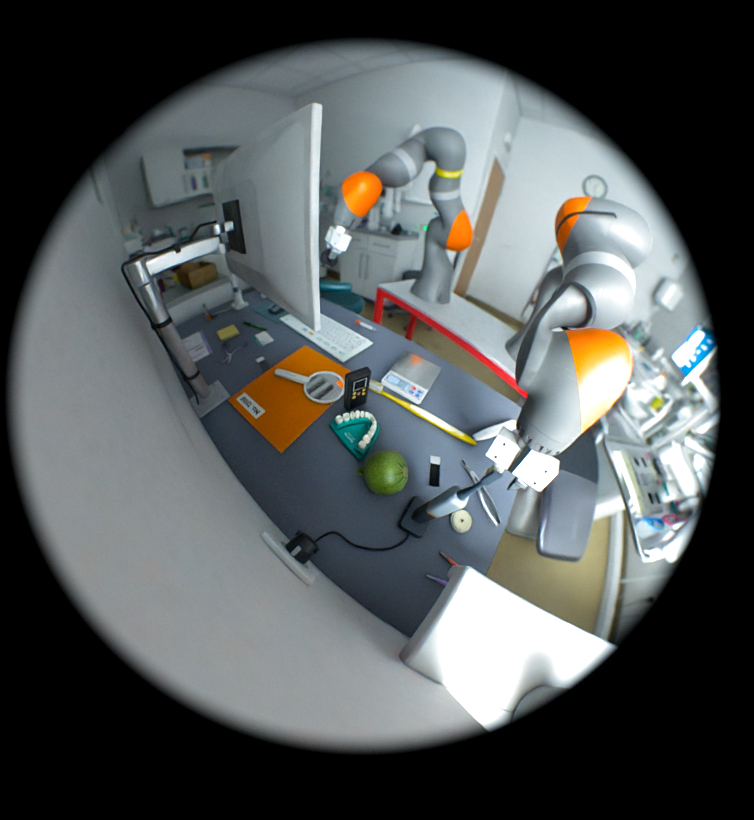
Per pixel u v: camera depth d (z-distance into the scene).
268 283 0.344
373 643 0.133
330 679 0.053
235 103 0.950
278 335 0.727
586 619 0.509
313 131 0.127
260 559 0.146
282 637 0.066
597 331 0.170
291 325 0.754
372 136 1.394
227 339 0.695
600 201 0.171
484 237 2.204
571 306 0.221
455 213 0.663
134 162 0.747
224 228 0.300
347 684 0.054
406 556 0.331
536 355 0.225
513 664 0.096
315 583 0.212
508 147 1.126
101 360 0.091
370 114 1.200
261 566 0.135
